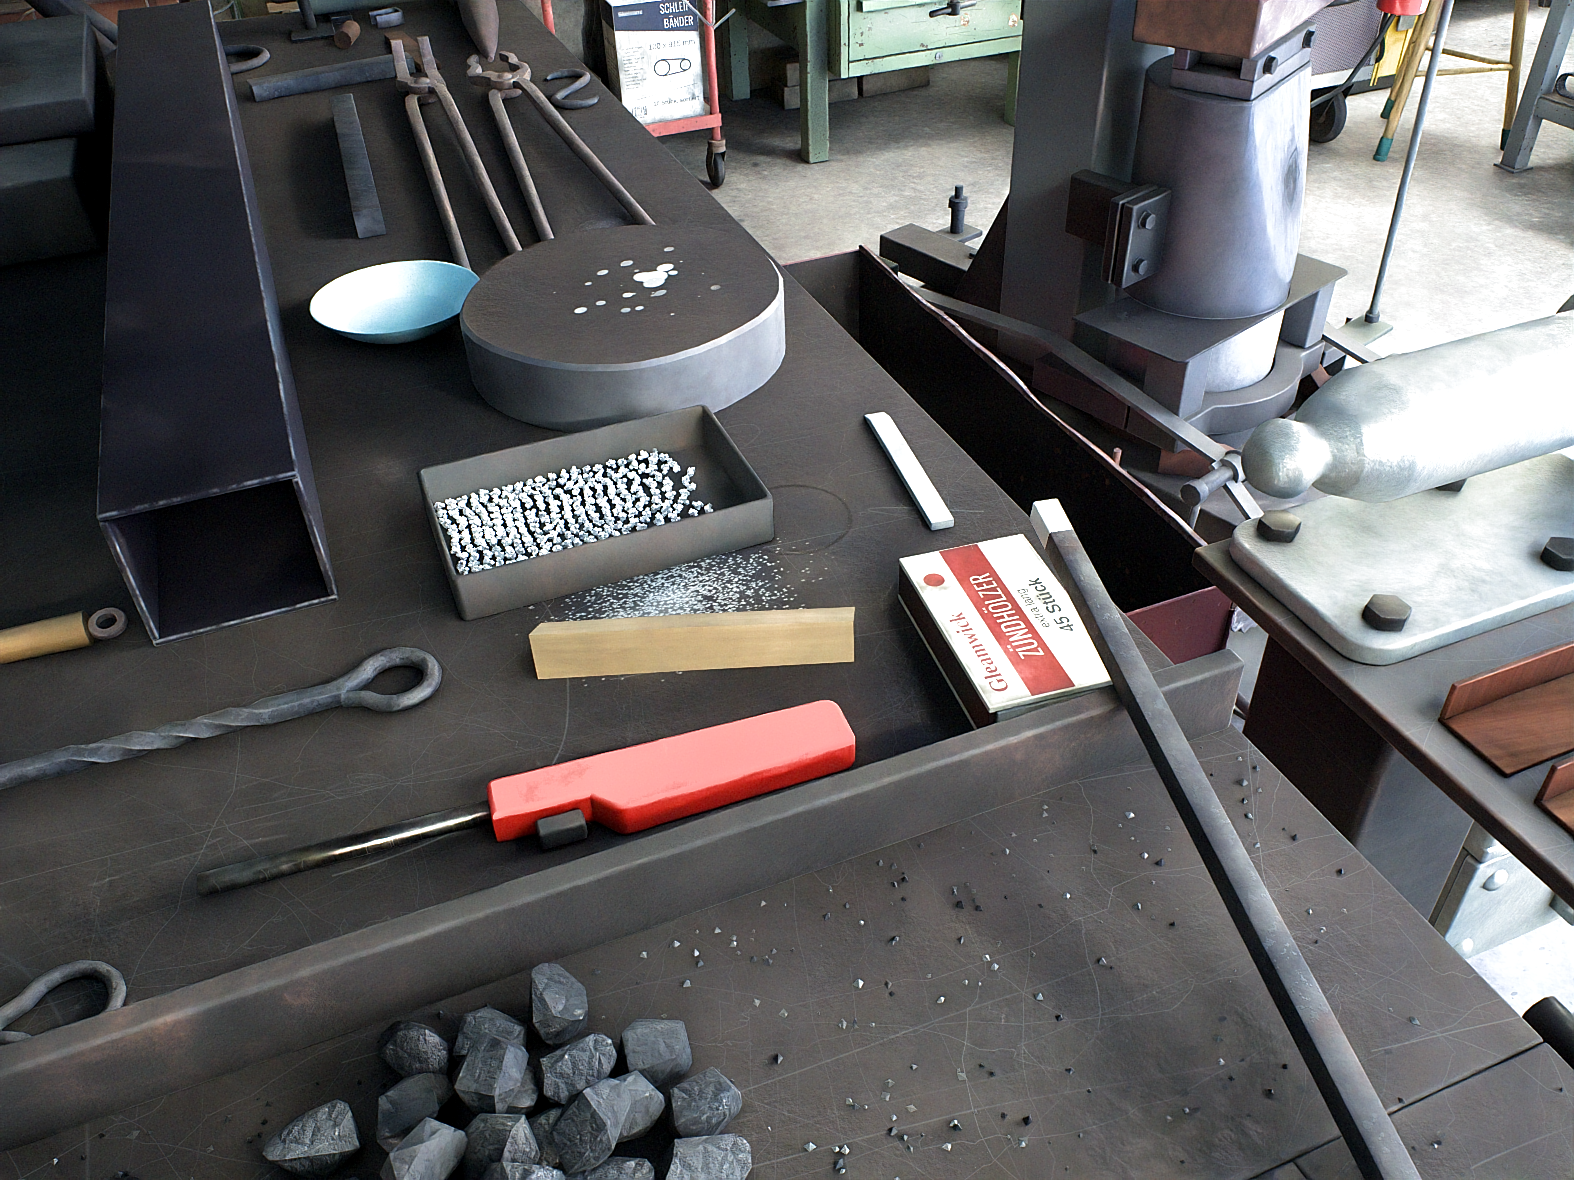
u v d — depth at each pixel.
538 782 0.526
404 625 0.637
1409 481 0.580
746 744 0.539
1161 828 0.519
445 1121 0.429
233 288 0.769
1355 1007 0.452
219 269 0.791
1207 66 1.479
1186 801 0.476
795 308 0.902
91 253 1.020
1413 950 0.470
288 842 0.528
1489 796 0.550
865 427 0.772
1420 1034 0.443
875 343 1.283
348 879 0.512
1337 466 0.579
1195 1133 0.418
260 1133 0.427
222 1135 0.428
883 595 0.644
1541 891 0.950
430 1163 0.385
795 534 0.688
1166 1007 0.454
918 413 0.783
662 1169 0.402
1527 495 0.701
